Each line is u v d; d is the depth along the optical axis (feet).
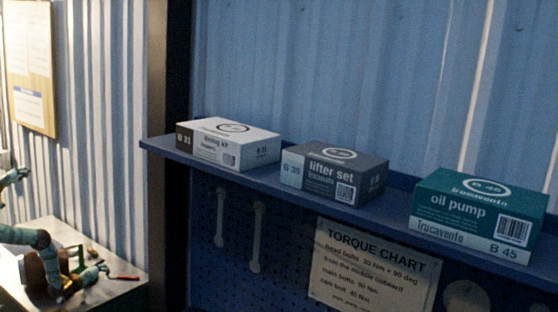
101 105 5.986
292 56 4.074
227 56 4.540
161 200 4.994
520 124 3.057
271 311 4.631
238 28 4.360
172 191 5.012
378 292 3.810
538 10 2.854
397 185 3.541
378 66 3.564
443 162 3.461
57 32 6.353
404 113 3.549
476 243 2.629
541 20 2.849
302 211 4.144
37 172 7.560
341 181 3.136
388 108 3.644
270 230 4.420
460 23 3.164
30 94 6.953
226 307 5.036
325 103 3.982
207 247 5.022
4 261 5.943
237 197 4.596
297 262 4.297
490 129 3.198
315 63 3.939
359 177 3.044
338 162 3.188
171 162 4.897
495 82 3.081
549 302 3.009
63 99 6.583
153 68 4.650
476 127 3.199
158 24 4.480
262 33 4.205
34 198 7.837
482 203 2.566
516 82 3.040
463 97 3.277
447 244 2.692
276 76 4.152
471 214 2.614
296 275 4.336
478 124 3.187
